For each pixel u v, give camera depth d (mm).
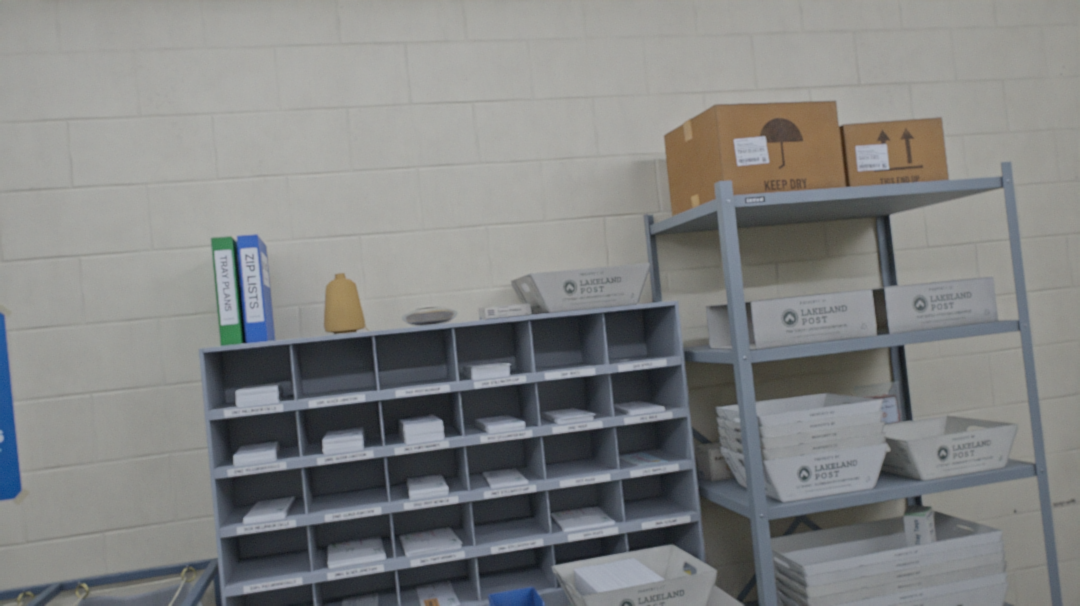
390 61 2667
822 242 2960
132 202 2486
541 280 2412
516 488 2363
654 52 2858
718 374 2854
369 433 2577
